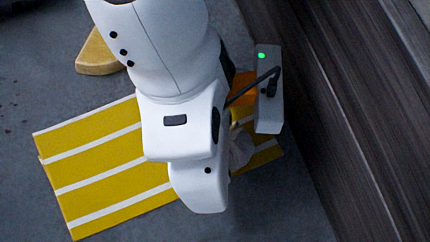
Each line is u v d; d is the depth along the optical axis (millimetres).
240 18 775
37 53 723
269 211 639
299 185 658
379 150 479
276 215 638
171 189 642
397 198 466
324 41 536
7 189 627
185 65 442
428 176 408
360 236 562
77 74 711
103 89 703
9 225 606
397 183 460
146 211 627
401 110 426
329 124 575
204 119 467
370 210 525
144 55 415
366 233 546
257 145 676
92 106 690
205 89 472
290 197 650
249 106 702
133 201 631
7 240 597
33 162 647
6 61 714
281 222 634
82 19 756
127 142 666
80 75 711
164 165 655
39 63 716
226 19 772
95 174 643
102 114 683
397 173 456
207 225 626
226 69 490
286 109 696
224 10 780
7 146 654
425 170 411
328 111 570
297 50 611
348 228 589
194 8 411
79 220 613
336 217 617
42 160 645
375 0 421
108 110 687
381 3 415
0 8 731
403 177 447
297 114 662
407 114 419
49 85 700
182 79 453
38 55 722
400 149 442
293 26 603
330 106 562
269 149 675
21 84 698
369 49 453
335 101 547
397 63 415
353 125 520
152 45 405
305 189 656
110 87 705
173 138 469
